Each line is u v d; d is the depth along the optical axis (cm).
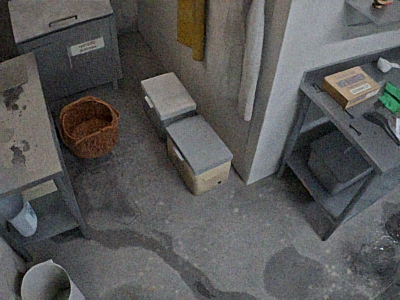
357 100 164.7
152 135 265.2
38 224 186.0
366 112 164.9
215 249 209.7
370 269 200.8
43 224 186.3
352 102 163.1
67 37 230.0
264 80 172.8
